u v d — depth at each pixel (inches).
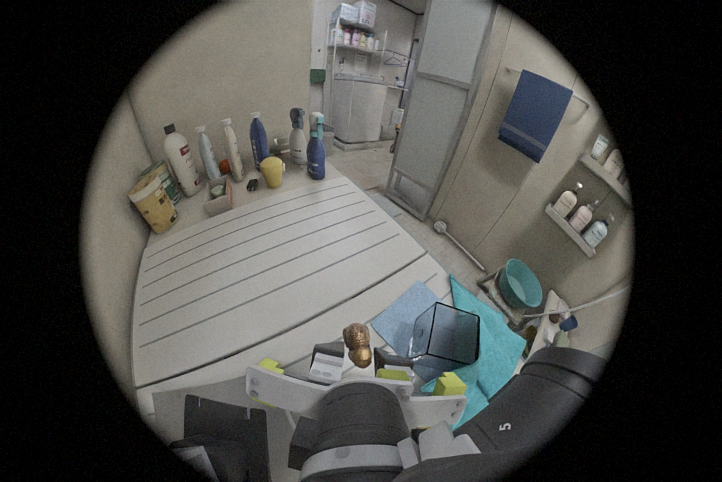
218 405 5.35
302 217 16.60
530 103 17.65
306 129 28.69
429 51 25.01
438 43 22.46
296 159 24.48
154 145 14.10
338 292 12.10
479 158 34.26
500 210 34.57
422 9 46.15
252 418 5.44
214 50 11.06
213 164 17.50
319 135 17.85
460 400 3.51
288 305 10.98
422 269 14.16
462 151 37.21
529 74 14.64
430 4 16.33
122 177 8.76
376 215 17.96
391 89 92.52
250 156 26.20
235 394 6.24
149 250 11.29
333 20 43.28
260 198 18.84
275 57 16.54
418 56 27.24
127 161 9.42
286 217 16.38
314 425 2.40
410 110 37.87
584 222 16.41
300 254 13.80
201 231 13.94
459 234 47.65
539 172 23.55
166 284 9.78
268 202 17.63
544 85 13.66
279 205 17.45
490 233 38.88
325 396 3.50
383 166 76.93
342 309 11.32
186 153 14.84
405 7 47.95
